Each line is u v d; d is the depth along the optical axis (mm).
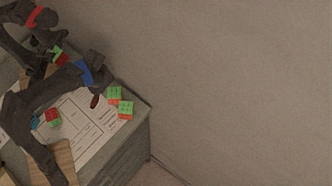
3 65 1206
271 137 746
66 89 773
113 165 1209
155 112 1208
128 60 994
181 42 702
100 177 1145
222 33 579
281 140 723
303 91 536
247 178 1085
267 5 447
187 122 1058
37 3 1207
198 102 882
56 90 738
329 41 406
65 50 1260
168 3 619
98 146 1060
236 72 645
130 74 1078
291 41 468
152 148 1734
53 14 787
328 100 500
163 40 749
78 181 990
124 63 1038
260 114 703
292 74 525
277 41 492
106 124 1104
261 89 628
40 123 1085
